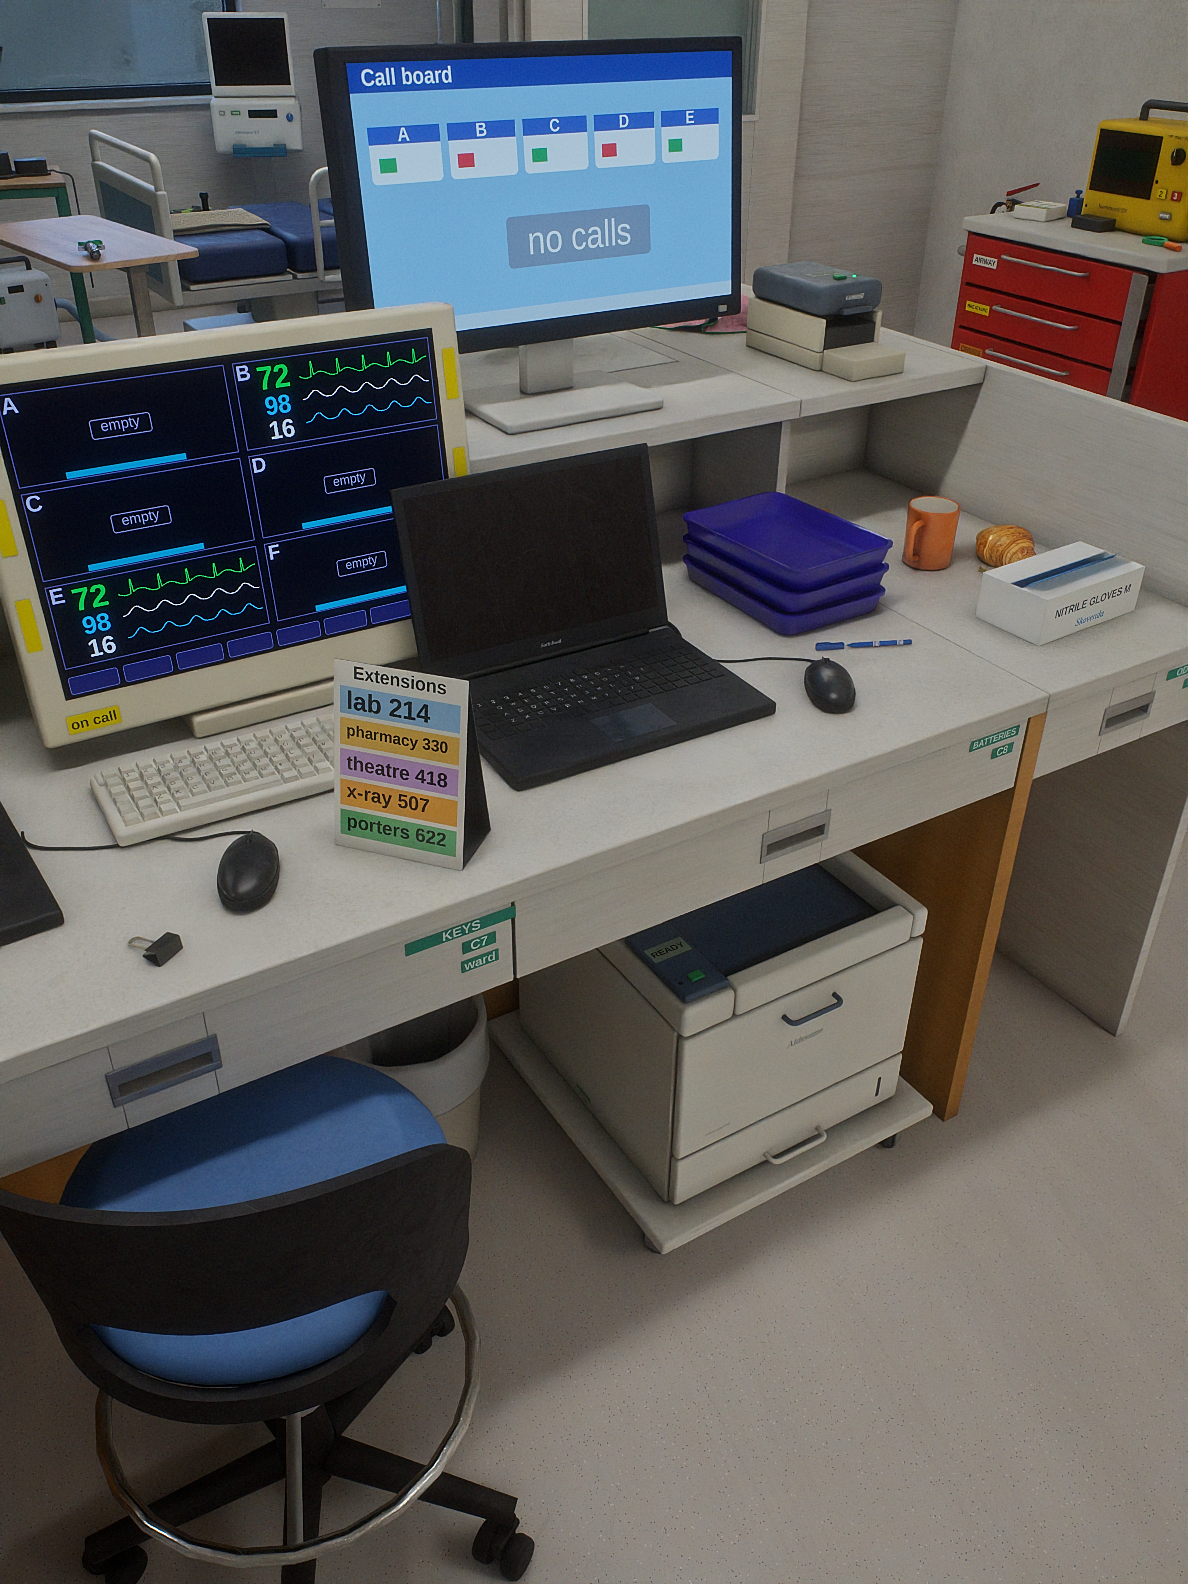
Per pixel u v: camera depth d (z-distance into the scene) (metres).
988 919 1.940
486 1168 2.078
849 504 2.321
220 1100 1.387
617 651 1.789
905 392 2.100
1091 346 3.511
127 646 1.529
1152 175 3.438
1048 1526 1.613
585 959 1.918
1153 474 1.957
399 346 1.575
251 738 1.562
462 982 1.426
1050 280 3.564
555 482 1.718
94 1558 1.492
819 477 2.441
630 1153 1.976
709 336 2.309
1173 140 3.364
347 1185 1.034
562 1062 2.109
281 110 6.057
